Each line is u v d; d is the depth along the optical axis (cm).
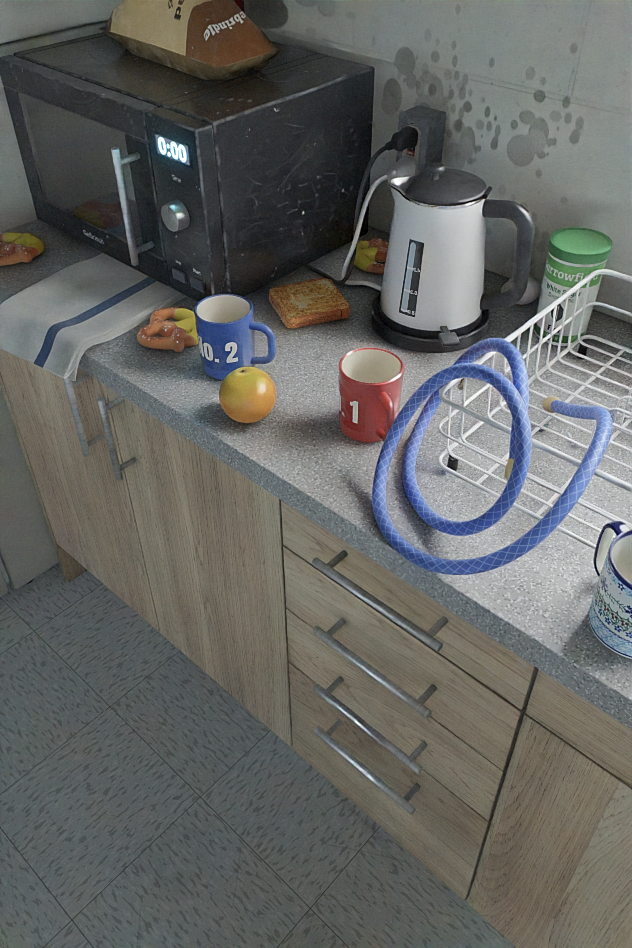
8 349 124.7
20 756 168.8
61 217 143.3
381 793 134.1
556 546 88.7
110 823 157.9
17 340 125.0
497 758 103.2
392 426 95.1
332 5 132.5
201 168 109.9
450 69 123.5
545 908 114.3
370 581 103.0
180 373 114.6
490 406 108.1
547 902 113.1
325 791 162.2
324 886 148.8
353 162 132.8
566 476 97.4
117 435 135.7
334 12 132.9
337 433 104.0
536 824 104.6
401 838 137.7
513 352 87.4
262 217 122.8
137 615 196.0
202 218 114.9
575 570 86.1
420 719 112.1
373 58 132.0
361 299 129.9
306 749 147.8
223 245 119.9
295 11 138.2
